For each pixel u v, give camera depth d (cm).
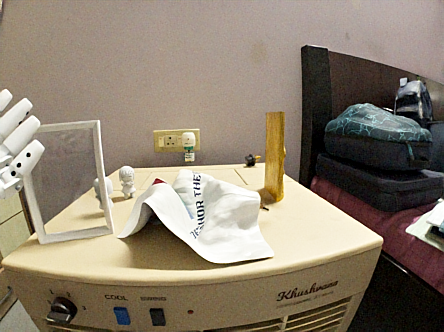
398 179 40.7
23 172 9.6
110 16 67.0
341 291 23.7
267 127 44.1
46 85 68.0
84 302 18.6
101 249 23.2
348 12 79.5
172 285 19.5
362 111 55.9
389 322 33.5
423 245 31.1
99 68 70.7
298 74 82.2
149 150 79.8
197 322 21.0
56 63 67.0
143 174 60.3
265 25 76.4
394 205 40.2
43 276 17.4
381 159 44.2
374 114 52.2
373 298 41.0
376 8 80.8
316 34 79.8
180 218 25.8
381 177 43.4
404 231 37.1
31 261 18.0
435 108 89.9
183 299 20.0
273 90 82.1
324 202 37.6
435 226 26.7
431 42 89.9
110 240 25.5
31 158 10.0
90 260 20.7
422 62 91.1
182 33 72.9
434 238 25.5
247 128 83.6
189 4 70.8
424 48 89.7
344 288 23.7
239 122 82.7
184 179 32.6
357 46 83.4
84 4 63.8
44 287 17.5
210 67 77.1
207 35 74.4
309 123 78.3
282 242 25.7
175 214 25.2
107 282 18.4
